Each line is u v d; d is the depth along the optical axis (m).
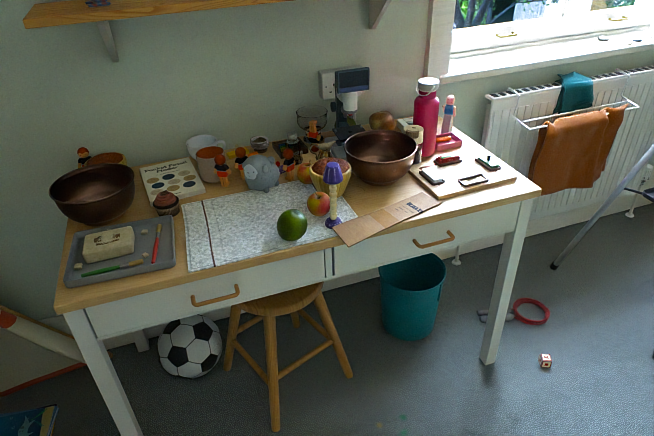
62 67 1.306
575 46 1.908
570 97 1.823
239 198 1.308
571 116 1.776
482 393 1.618
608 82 1.875
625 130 2.045
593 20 1.980
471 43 1.848
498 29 1.855
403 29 1.572
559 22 1.930
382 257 1.256
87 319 1.059
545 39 1.959
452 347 1.780
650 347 1.749
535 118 1.788
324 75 1.521
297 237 1.114
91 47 1.303
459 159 1.413
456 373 1.686
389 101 1.695
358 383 1.667
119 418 1.246
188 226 1.207
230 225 1.205
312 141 1.506
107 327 1.084
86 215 1.165
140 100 1.417
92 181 1.307
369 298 2.003
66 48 1.285
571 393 1.606
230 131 1.559
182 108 1.469
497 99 1.744
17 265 1.557
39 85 1.310
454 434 1.502
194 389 1.670
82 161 1.397
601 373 1.666
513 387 1.632
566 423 1.519
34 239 1.531
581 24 1.970
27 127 1.354
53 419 1.571
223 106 1.508
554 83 1.838
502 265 1.475
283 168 1.345
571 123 1.763
